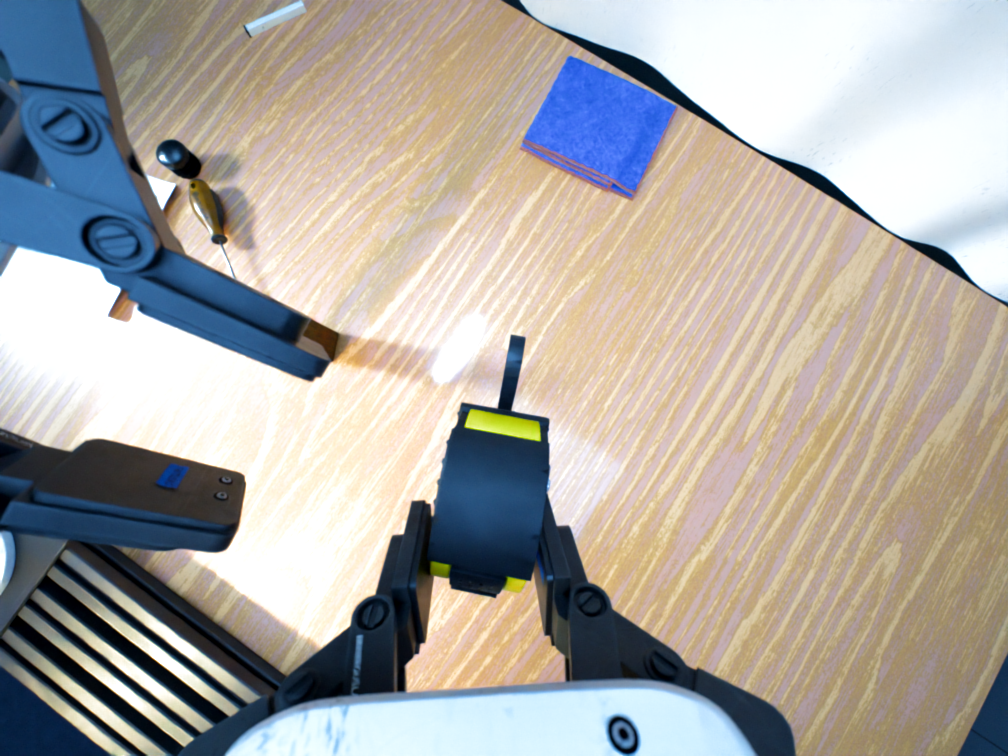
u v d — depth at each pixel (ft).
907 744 1.425
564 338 1.587
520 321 1.594
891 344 1.589
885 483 1.529
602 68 1.719
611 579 1.487
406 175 1.661
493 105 1.698
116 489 0.265
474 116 1.692
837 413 1.558
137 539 0.258
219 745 0.262
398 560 0.373
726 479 1.529
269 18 1.704
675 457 1.537
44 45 0.207
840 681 1.449
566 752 0.199
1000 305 1.609
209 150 1.671
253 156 1.669
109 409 1.550
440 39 1.732
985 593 1.484
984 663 1.457
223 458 1.531
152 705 1.312
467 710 0.220
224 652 1.400
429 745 0.204
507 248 1.627
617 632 0.322
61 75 0.213
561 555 0.371
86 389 1.558
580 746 0.202
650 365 1.577
